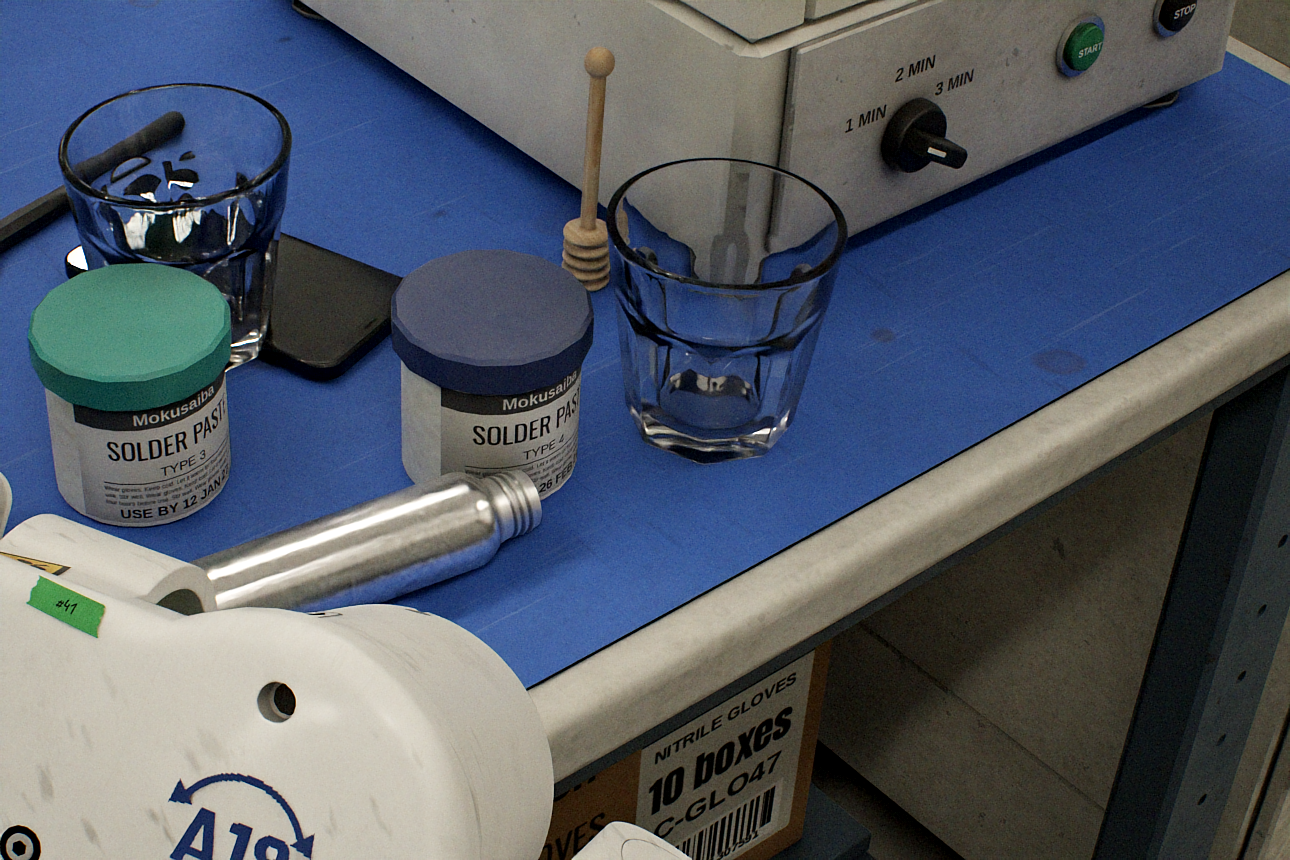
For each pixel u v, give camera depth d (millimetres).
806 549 845
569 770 785
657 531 846
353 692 394
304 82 1089
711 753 1517
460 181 1026
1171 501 1466
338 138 1050
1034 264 1000
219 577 761
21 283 947
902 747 1796
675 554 836
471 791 403
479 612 806
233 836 398
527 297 833
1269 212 1048
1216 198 1054
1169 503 1468
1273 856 1539
